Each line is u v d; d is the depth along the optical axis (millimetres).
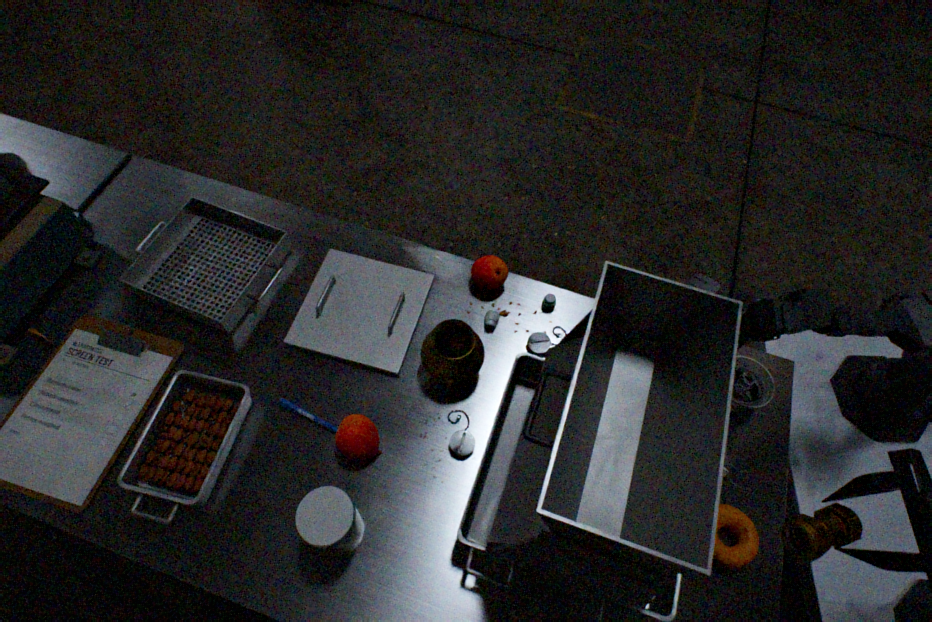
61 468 968
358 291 1160
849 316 889
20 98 2495
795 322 850
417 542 938
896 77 2846
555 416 845
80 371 1057
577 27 2937
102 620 1516
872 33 3027
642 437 753
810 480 1178
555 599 897
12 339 1089
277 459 996
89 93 2530
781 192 2413
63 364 1063
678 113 2634
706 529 579
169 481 949
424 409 1054
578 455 685
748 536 930
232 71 2646
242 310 1122
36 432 997
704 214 2332
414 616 883
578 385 659
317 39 2793
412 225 2236
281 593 891
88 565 1581
